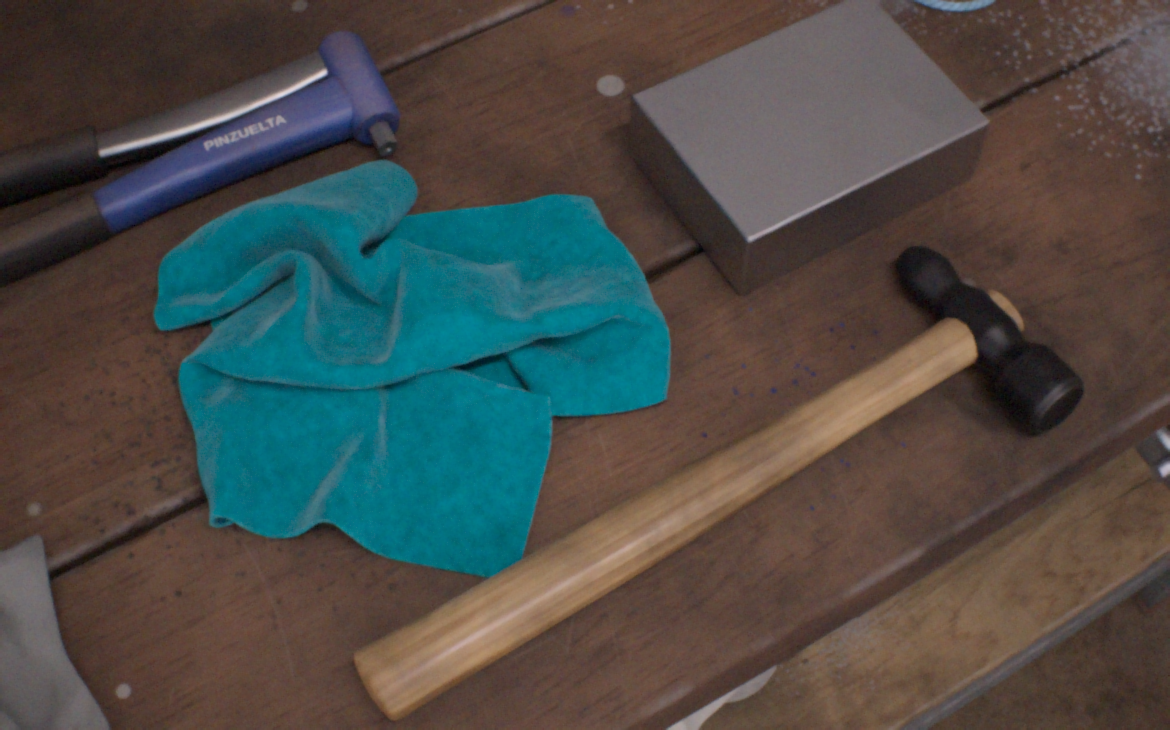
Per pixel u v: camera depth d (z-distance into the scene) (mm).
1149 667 1525
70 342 695
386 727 600
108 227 714
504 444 663
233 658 615
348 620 624
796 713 1301
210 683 609
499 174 744
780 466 635
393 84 775
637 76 776
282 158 737
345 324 680
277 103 740
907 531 644
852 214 700
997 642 1332
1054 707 1505
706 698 631
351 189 713
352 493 632
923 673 1318
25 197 732
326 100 739
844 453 664
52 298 708
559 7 802
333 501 628
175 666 613
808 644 652
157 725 600
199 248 696
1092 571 1367
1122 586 1380
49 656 600
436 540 640
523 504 648
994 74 778
